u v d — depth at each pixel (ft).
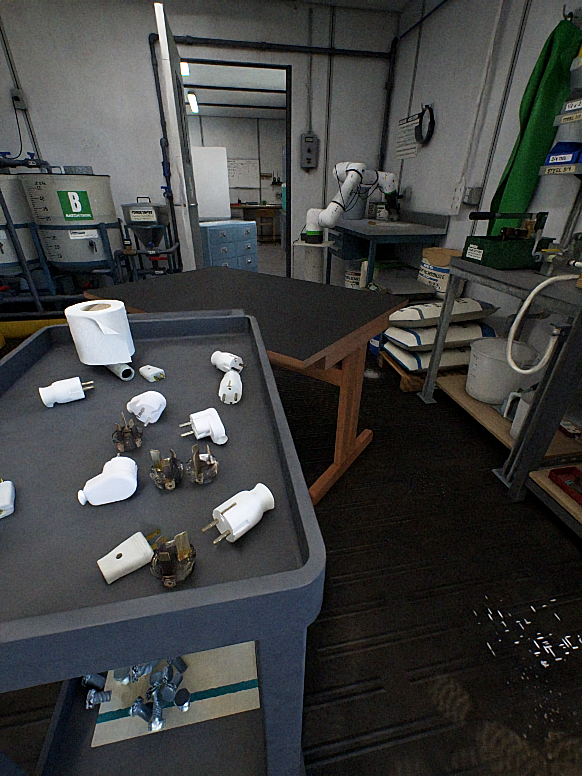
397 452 5.523
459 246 8.213
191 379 2.101
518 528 4.291
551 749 2.589
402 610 3.439
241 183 25.933
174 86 7.565
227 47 9.495
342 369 4.210
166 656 0.898
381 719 2.728
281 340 3.487
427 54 8.771
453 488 4.862
